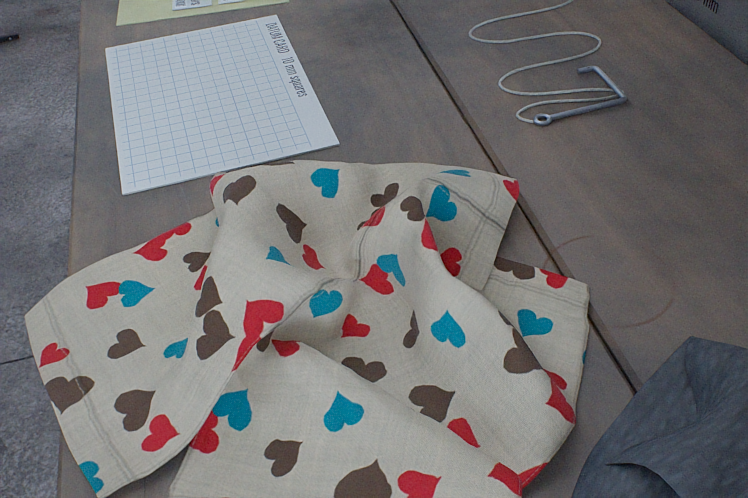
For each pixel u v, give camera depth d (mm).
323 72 612
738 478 310
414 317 403
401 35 648
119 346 411
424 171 465
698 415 359
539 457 339
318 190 453
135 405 381
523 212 484
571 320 407
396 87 589
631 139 524
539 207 479
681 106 549
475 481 325
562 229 463
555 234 461
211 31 668
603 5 666
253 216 412
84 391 389
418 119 556
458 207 431
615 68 591
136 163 533
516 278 432
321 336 401
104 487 348
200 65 627
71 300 438
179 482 347
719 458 312
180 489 344
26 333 1619
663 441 322
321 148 535
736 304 413
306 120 560
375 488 332
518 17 659
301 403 365
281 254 406
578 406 372
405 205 403
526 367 354
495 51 620
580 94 568
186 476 350
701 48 605
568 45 620
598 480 330
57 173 2025
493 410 356
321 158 529
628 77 581
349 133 549
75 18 2678
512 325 367
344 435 351
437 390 377
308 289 380
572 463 350
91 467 358
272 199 432
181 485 346
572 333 400
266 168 437
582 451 354
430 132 544
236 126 559
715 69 582
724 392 342
